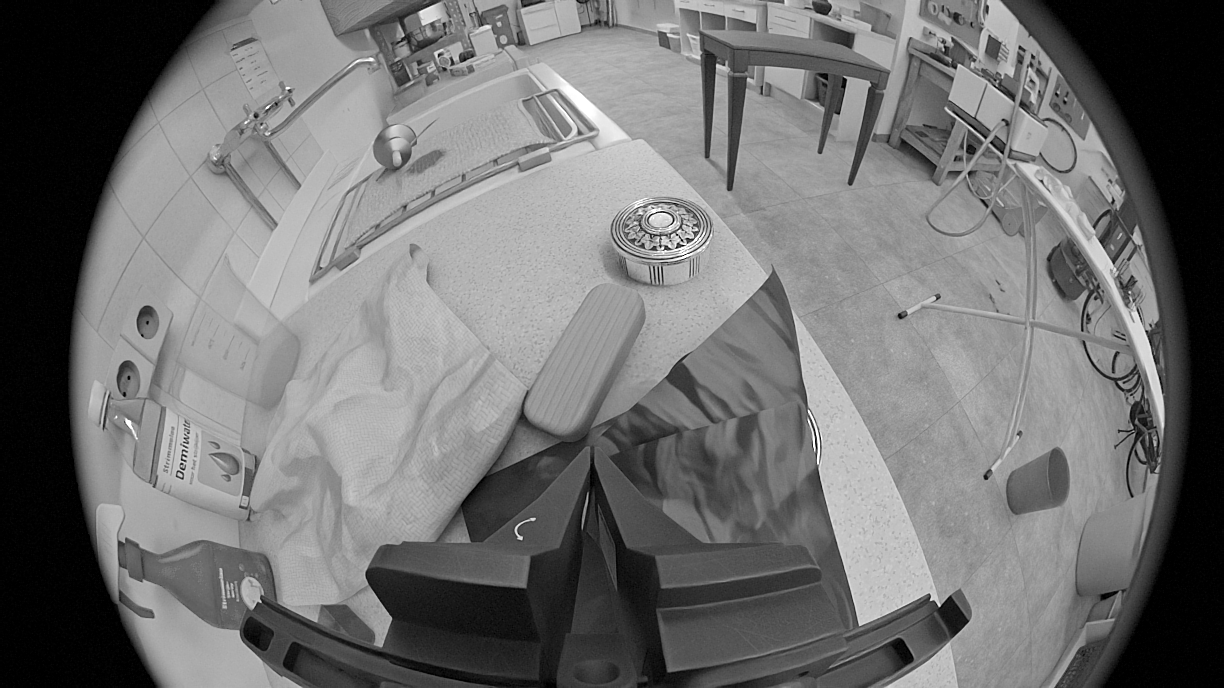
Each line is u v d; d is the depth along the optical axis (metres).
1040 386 0.932
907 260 1.318
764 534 0.126
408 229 0.332
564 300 0.249
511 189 0.326
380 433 0.197
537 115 0.668
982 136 0.457
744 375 0.145
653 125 2.003
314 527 0.191
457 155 0.371
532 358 0.231
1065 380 0.893
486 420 0.170
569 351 0.189
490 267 0.276
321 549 0.180
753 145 1.798
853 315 1.225
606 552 0.093
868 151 1.755
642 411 0.138
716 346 0.147
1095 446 0.668
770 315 0.152
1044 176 0.333
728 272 0.243
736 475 0.132
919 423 1.009
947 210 1.470
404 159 0.383
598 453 0.116
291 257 0.393
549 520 0.076
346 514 0.158
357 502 0.158
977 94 0.368
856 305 1.242
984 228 1.393
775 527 0.128
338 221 0.409
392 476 0.170
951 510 0.854
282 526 0.195
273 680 0.121
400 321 0.228
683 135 1.902
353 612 0.164
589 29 4.492
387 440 0.198
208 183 0.171
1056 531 0.630
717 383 0.144
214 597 0.090
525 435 0.209
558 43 4.022
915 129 1.588
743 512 0.128
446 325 0.235
